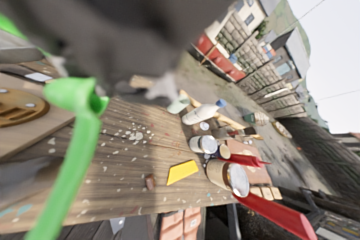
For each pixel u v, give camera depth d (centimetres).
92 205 15.2
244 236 97.2
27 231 40.1
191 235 65.2
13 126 14.3
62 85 5.9
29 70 19.3
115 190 17.6
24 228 11.5
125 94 6.3
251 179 42.5
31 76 19.0
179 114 40.9
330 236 173.2
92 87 6.7
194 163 30.4
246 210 116.3
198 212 76.8
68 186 5.7
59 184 5.5
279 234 85.4
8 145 13.2
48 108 17.3
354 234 197.0
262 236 88.2
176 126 35.8
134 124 26.8
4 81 16.3
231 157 33.3
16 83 17.0
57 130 17.6
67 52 5.0
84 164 6.5
